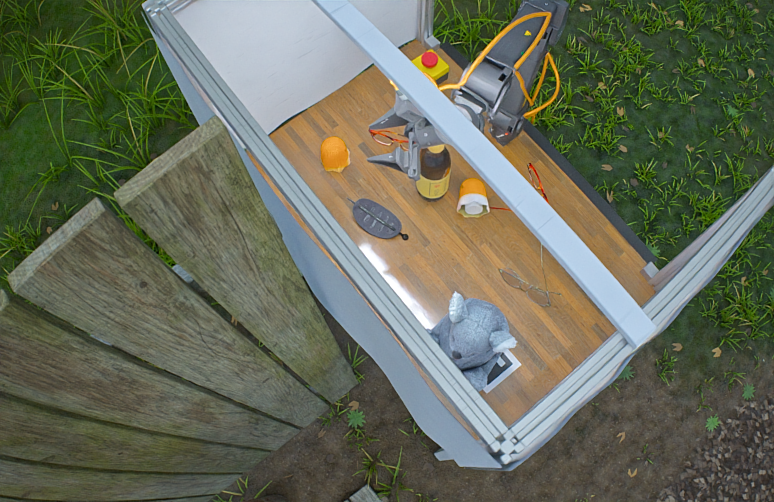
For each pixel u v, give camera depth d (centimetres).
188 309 70.9
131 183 48.4
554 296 135.0
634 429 207.2
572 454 205.0
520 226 140.6
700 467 200.7
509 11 265.5
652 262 137.5
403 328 74.2
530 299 134.5
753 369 212.6
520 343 131.6
